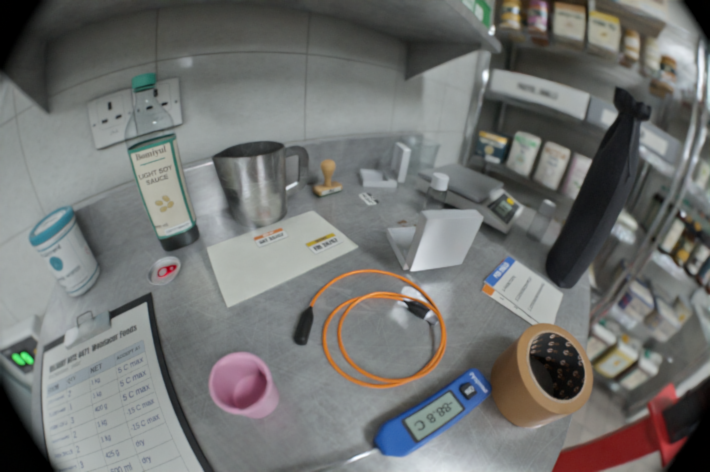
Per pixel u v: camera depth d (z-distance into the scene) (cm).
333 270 29.2
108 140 20.3
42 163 11.2
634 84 46.1
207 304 21.8
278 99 40.2
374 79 52.8
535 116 103.5
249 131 39.6
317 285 26.8
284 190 36.5
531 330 16.5
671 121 34.1
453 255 27.9
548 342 16.6
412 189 54.3
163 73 22.8
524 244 37.9
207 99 30.8
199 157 35.0
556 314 23.3
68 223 13.8
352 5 29.4
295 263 29.2
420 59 52.8
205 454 8.9
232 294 23.4
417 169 68.6
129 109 21.0
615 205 19.1
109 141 20.6
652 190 56.3
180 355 15.8
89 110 15.4
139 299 19.2
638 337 67.0
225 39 26.7
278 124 43.1
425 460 11.0
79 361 9.0
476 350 20.0
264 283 25.6
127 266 23.2
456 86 78.7
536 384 11.9
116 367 11.3
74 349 9.6
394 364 18.9
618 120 17.1
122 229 25.8
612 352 58.8
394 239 33.4
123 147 23.4
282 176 34.6
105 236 23.5
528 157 80.9
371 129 61.3
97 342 12.1
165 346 16.0
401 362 19.1
